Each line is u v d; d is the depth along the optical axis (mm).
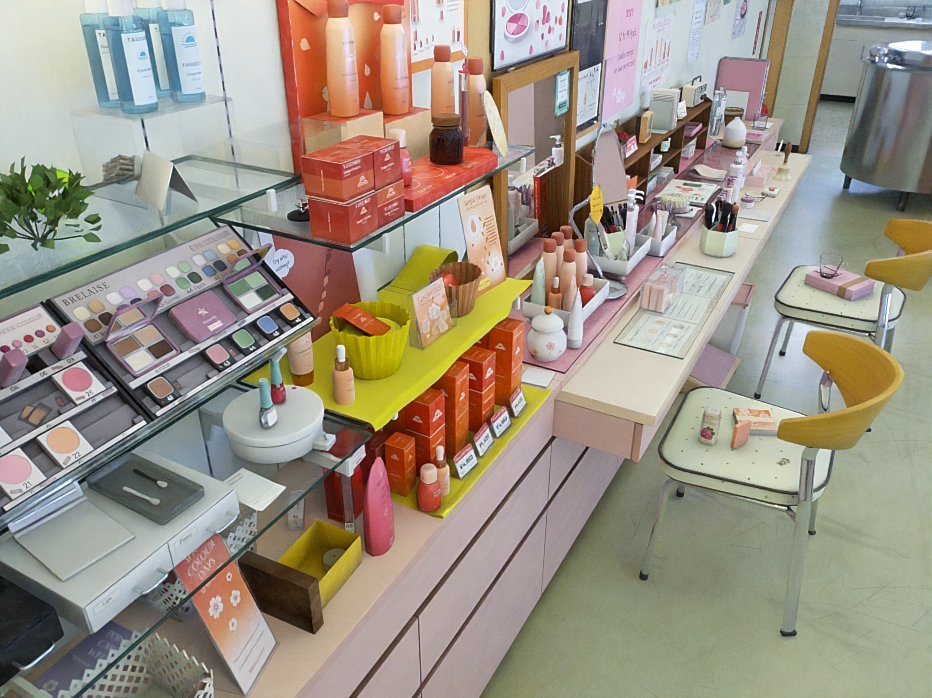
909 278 2700
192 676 1031
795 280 3085
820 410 2248
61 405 868
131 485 1029
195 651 1148
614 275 2364
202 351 1003
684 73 3589
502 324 1654
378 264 1668
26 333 885
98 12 887
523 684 1968
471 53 1796
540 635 2103
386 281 1712
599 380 1873
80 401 874
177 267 1056
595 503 2486
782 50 6027
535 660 2032
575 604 2199
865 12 8234
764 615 2164
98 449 859
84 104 981
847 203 5320
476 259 1629
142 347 963
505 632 1947
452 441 1538
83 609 849
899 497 2606
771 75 6139
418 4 1561
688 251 2604
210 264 1092
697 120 3620
